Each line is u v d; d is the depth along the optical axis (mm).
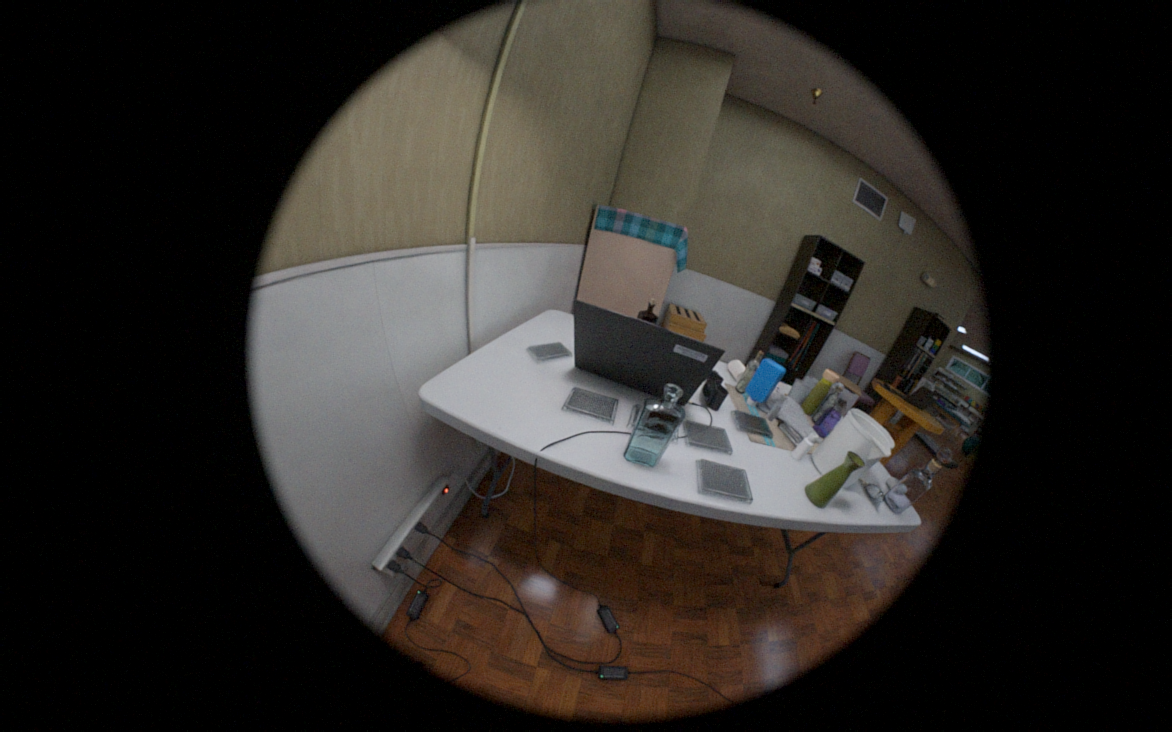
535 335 807
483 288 656
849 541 917
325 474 247
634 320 484
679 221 1732
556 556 744
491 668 342
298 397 200
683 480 425
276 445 159
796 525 378
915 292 1879
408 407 467
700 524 999
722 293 2456
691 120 1348
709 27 816
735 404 726
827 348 2477
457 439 712
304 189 139
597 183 1313
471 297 596
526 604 557
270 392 154
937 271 1663
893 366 2170
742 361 2765
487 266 638
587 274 1599
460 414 420
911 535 891
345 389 291
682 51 1067
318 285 208
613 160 1426
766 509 387
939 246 1528
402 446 459
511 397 509
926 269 1713
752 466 493
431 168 331
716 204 2068
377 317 336
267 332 143
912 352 1943
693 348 483
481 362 588
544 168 720
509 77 363
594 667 419
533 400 522
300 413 204
